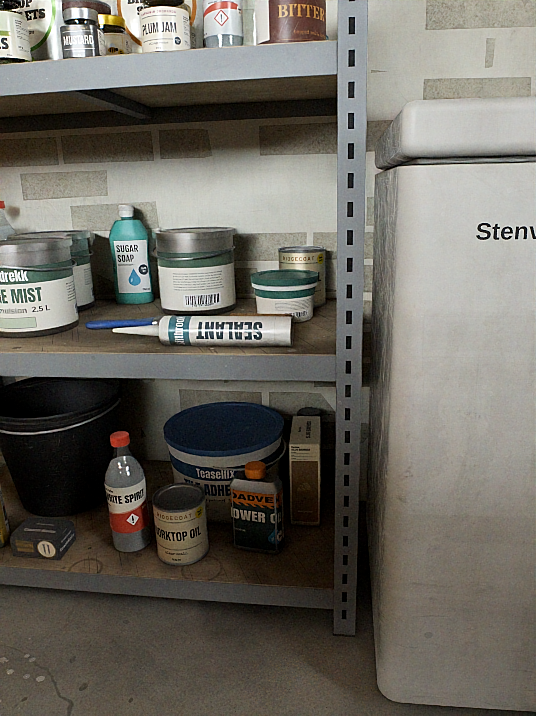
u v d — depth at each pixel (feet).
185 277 3.527
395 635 2.499
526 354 2.041
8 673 2.992
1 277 3.097
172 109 3.836
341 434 2.814
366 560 3.849
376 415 3.081
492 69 3.537
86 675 2.975
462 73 3.567
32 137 4.046
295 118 3.781
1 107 3.546
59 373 2.927
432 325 2.054
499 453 2.169
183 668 3.009
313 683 2.892
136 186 4.057
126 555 3.459
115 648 3.154
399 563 2.384
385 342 2.511
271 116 3.768
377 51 3.593
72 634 3.262
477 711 2.694
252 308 3.796
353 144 2.401
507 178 1.872
